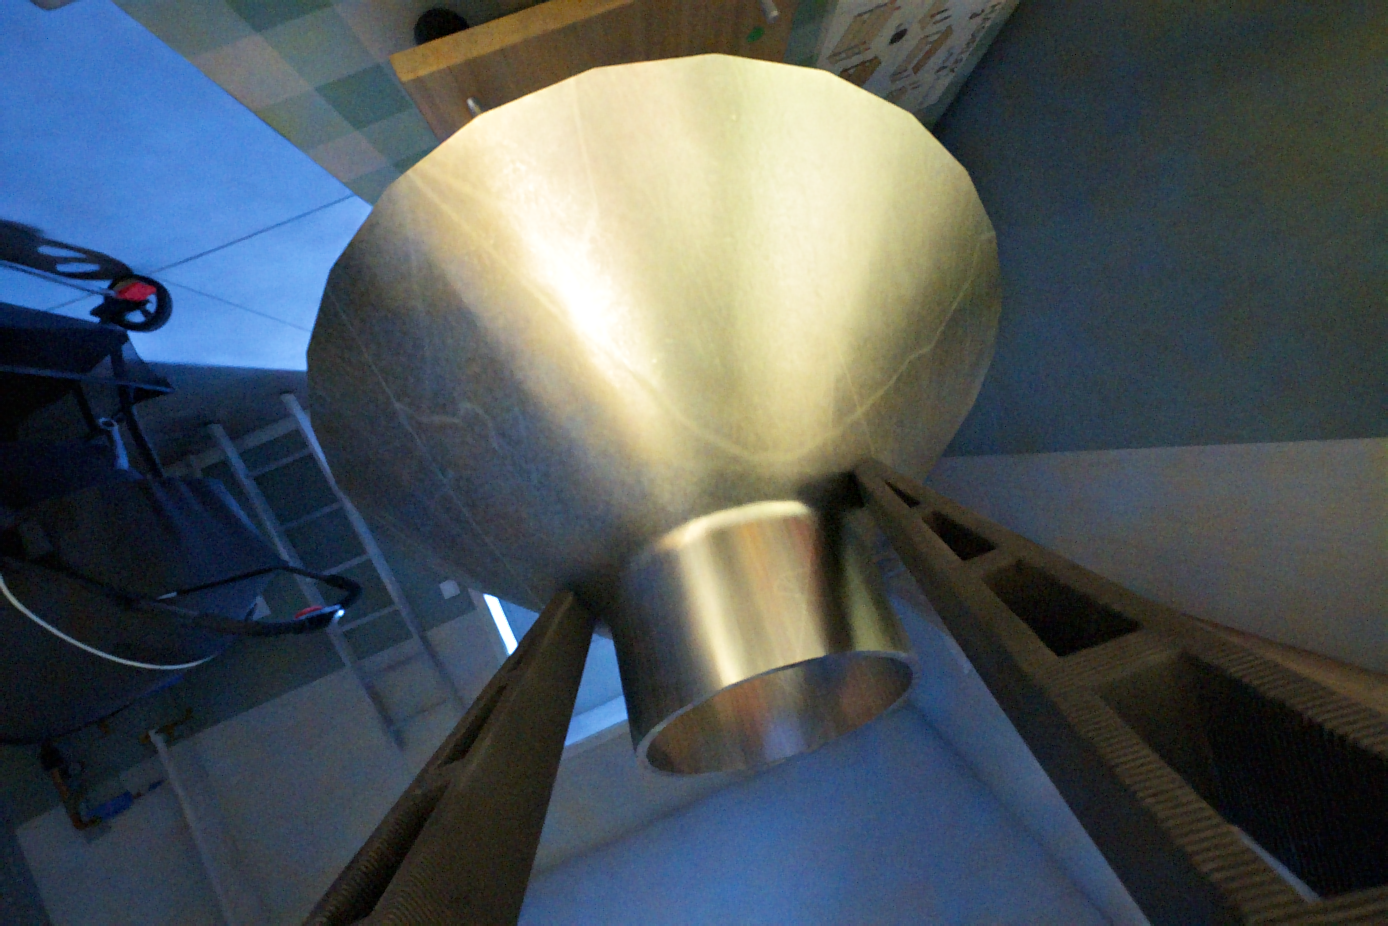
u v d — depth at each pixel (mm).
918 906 1776
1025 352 824
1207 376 570
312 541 2842
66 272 1445
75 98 1076
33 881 2140
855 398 87
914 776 2342
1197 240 524
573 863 2790
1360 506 495
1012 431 943
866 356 87
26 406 1471
